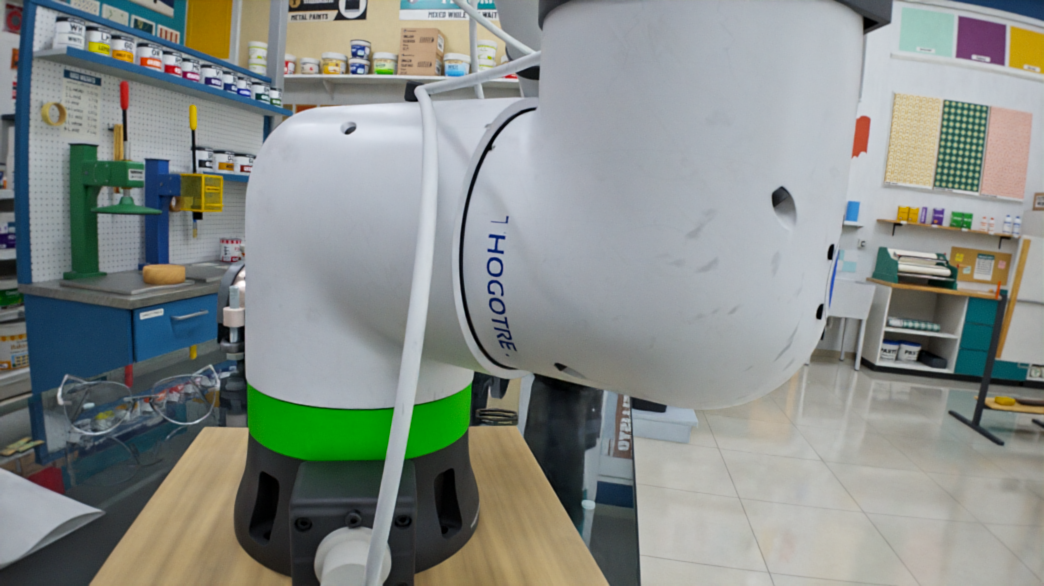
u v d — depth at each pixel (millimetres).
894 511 2495
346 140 256
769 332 185
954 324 5164
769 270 177
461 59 5810
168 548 292
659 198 175
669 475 2774
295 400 277
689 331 186
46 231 1986
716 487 2676
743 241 173
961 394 4657
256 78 3144
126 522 353
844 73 171
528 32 446
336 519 242
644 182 176
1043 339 3587
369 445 283
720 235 173
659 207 176
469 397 339
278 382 279
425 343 252
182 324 2091
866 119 5420
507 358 242
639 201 178
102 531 338
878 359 5241
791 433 3476
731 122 164
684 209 173
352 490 250
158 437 486
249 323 292
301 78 6189
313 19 6307
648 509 2424
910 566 2041
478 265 216
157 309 1954
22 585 272
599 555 375
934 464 3072
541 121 211
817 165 173
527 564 315
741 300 179
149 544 293
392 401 283
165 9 6253
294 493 243
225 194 3031
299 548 241
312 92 6453
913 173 5384
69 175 2057
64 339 1910
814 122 168
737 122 164
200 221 2861
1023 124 5078
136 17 5841
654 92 169
